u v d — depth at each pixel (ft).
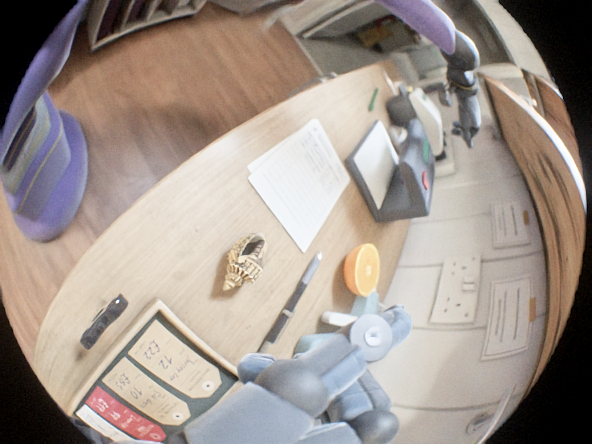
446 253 1.296
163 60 3.201
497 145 1.643
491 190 1.351
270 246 0.811
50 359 0.187
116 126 2.692
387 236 1.413
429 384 0.696
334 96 1.212
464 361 0.657
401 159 0.971
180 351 0.529
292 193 0.897
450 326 0.888
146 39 2.864
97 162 2.483
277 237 0.836
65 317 0.314
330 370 0.181
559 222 0.334
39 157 0.925
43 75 0.293
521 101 0.622
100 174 2.524
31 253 1.413
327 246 1.007
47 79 0.388
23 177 0.750
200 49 3.747
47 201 1.487
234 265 0.634
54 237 1.825
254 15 4.861
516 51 1.528
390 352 1.012
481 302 0.839
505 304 0.680
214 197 0.693
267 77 4.915
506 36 1.452
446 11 6.779
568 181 0.184
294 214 0.892
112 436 0.194
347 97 1.313
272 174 0.843
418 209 1.064
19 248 1.153
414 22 0.570
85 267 0.402
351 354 0.197
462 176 1.755
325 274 0.981
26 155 0.677
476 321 0.781
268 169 0.834
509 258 0.863
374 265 1.070
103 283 0.434
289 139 0.922
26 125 0.510
